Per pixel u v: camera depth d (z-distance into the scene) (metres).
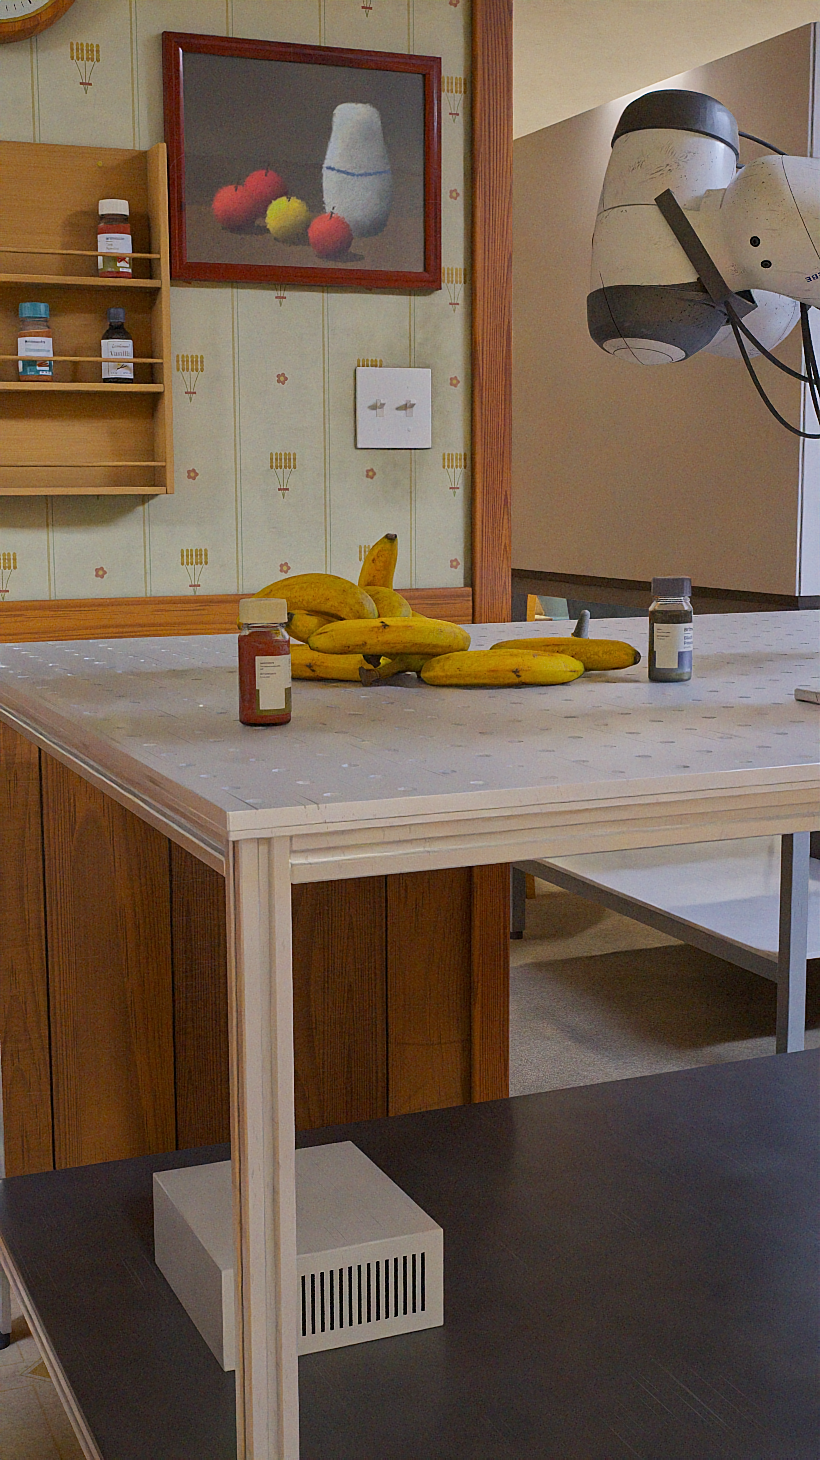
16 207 2.245
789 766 1.198
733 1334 1.767
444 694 1.602
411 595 2.523
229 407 2.395
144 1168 2.202
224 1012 2.508
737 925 3.375
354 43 2.397
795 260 1.316
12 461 2.284
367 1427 1.597
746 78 3.048
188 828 1.187
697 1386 1.666
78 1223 2.040
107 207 2.248
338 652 1.662
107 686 1.678
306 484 2.453
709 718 1.445
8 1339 2.211
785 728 1.374
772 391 3.034
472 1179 2.162
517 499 3.945
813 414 2.967
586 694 1.597
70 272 2.282
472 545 2.554
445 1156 2.236
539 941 4.134
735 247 1.327
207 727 1.396
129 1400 1.646
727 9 4.987
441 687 1.656
